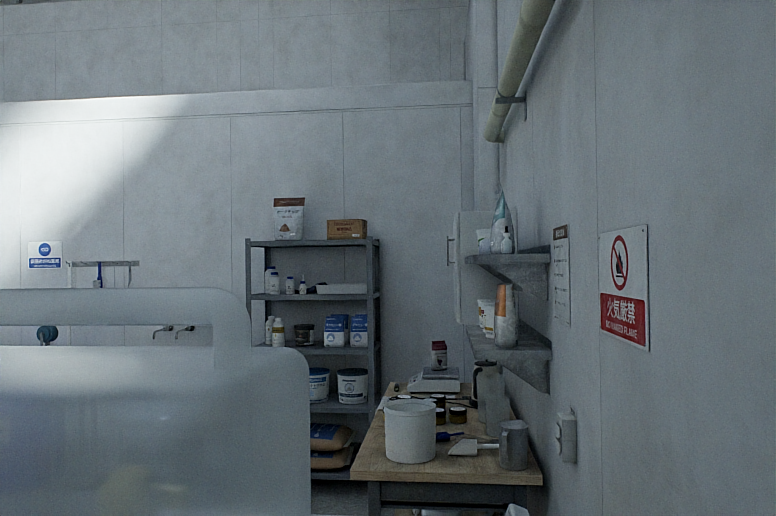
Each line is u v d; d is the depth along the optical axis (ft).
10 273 15.460
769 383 2.079
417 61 27.999
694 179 2.675
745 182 2.224
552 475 6.386
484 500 6.721
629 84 3.580
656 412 3.201
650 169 3.239
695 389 2.696
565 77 5.423
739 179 2.269
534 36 5.895
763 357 2.116
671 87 2.927
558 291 5.827
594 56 4.391
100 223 15.185
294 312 14.569
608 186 4.066
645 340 3.317
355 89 14.455
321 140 14.539
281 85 28.753
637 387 3.512
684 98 2.772
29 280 15.395
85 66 29.948
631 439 3.640
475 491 6.734
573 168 5.146
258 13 28.933
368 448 7.476
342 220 13.278
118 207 15.133
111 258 15.140
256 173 14.721
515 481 6.492
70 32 30.063
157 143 15.030
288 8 28.756
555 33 5.866
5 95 30.441
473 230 9.246
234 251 14.764
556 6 5.796
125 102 15.143
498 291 6.654
